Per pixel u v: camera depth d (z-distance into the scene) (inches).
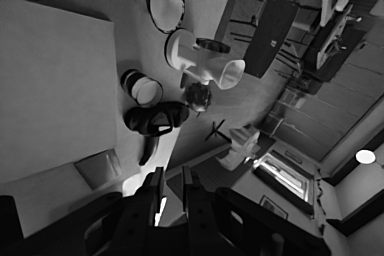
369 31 178.74
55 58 10.96
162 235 2.54
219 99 99.54
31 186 15.84
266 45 38.31
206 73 16.89
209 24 21.25
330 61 190.77
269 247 2.67
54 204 19.01
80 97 13.47
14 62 9.69
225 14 38.16
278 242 2.45
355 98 193.80
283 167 182.56
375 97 183.62
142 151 25.79
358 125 195.15
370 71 182.83
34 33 9.65
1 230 12.38
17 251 2.15
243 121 171.26
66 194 19.49
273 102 237.30
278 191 127.68
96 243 3.17
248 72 41.77
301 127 232.86
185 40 18.16
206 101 23.93
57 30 10.29
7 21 8.70
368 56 182.08
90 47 12.08
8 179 12.93
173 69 20.99
